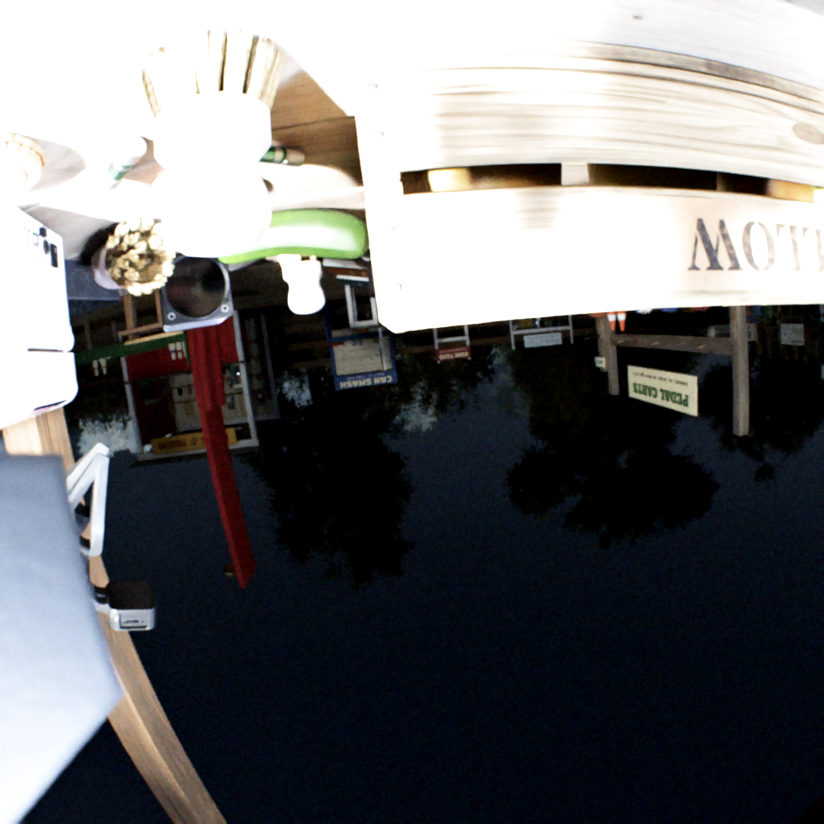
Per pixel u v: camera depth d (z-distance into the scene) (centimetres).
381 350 704.4
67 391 31.4
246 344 806.1
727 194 18.5
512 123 17.6
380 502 1602.1
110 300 45.7
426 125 17.5
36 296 26.3
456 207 18.2
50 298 29.0
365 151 17.5
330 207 43.3
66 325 32.0
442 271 18.6
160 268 36.8
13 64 10.5
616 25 15.7
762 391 1716.9
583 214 18.5
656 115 17.7
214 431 279.0
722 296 19.5
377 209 18.0
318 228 40.1
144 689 89.0
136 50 13.2
